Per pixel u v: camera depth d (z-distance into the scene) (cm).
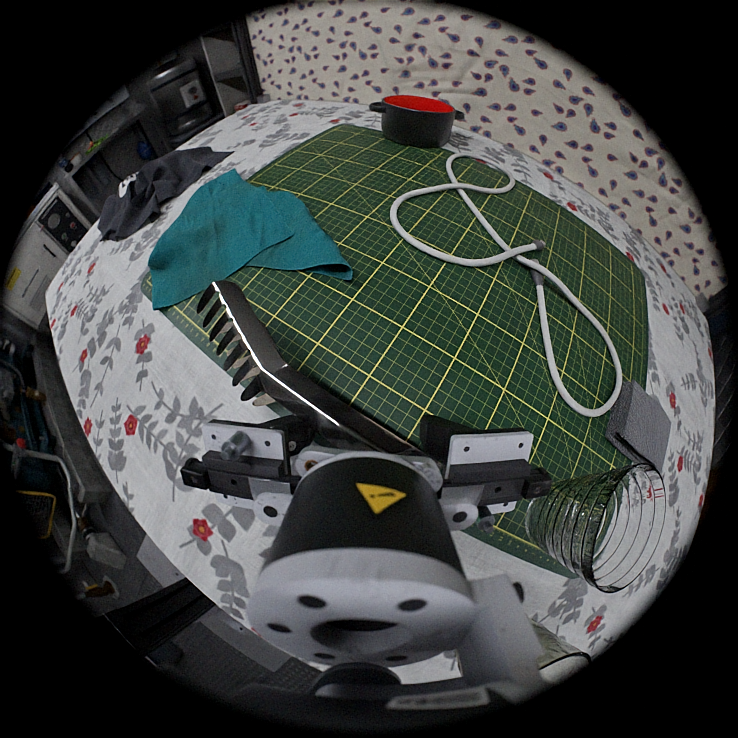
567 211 28.9
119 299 25.5
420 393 20.7
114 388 21.4
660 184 18.4
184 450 19.6
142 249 28.3
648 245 28.9
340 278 24.1
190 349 22.6
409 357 21.7
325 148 33.3
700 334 22.6
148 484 18.3
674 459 16.9
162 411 20.7
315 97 43.9
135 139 105.9
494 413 20.0
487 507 11.4
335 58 31.5
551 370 20.5
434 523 6.1
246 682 54.8
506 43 16.0
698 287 23.5
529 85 21.6
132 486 18.1
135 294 25.5
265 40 27.8
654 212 23.4
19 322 83.4
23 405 63.3
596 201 31.6
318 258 23.2
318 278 24.3
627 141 17.8
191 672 51.9
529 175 32.1
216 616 36.5
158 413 20.6
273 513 9.2
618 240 28.1
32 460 51.9
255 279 24.6
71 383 21.7
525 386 20.6
